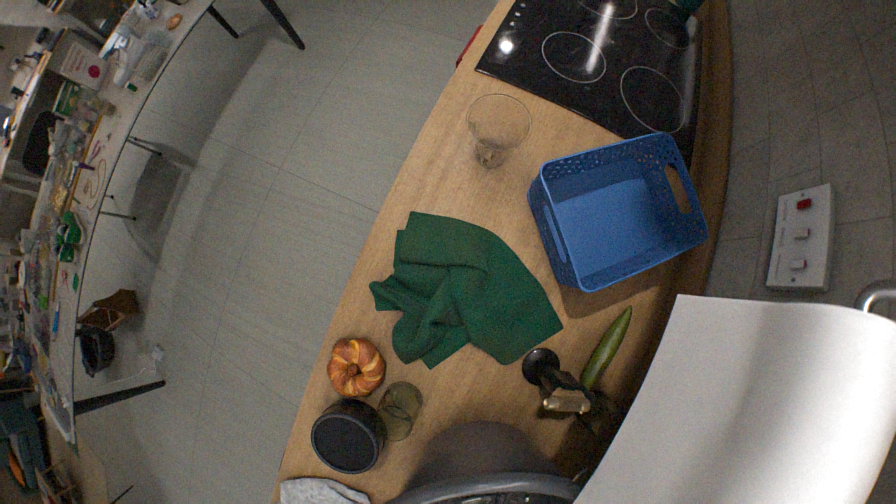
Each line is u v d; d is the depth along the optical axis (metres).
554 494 0.225
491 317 0.443
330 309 1.369
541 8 0.531
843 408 0.052
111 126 0.679
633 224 0.487
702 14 0.549
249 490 1.263
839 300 0.164
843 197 0.179
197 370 1.333
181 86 1.508
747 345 0.115
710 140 0.482
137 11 0.711
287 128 1.455
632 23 0.530
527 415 0.465
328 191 1.420
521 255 0.489
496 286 0.481
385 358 0.475
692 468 0.109
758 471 0.073
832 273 0.181
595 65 0.517
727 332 0.133
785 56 0.285
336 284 1.380
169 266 1.389
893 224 0.110
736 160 0.403
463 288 0.454
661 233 0.485
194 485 1.251
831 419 0.055
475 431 0.397
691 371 0.149
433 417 0.465
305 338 1.356
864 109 0.144
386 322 0.480
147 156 1.460
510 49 0.519
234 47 1.526
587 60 0.518
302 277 1.383
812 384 0.069
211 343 1.349
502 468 0.278
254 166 1.438
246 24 1.545
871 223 0.138
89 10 1.101
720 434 0.105
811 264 0.203
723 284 0.363
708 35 0.541
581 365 0.472
